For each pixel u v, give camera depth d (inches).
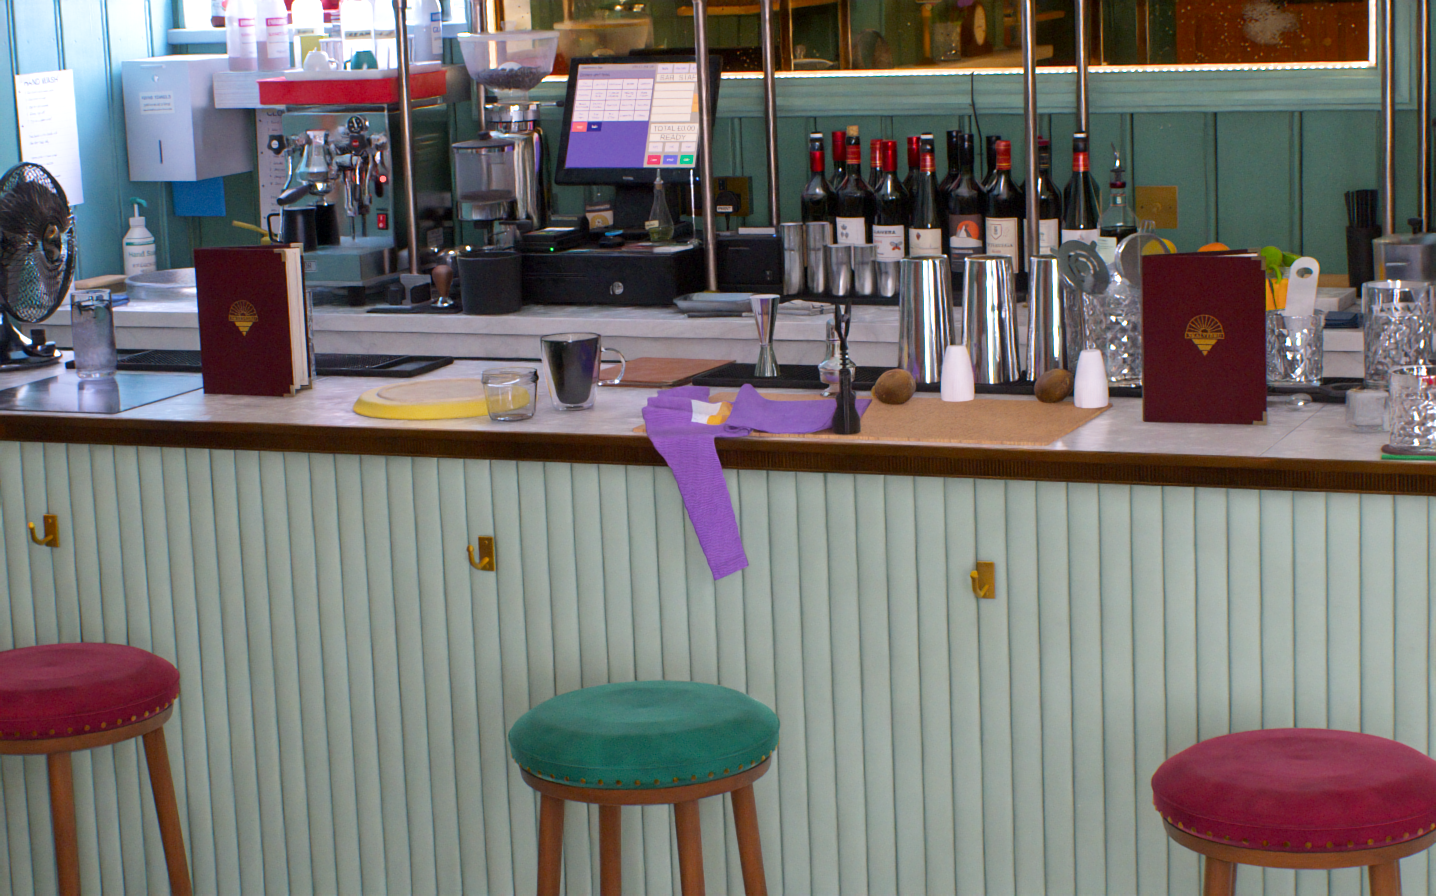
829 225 247.04
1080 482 153.70
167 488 179.00
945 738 162.03
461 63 270.60
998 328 172.56
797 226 243.25
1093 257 171.75
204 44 280.80
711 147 244.65
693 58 253.86
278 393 182.13
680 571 166.54
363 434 169.97
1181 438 156.18
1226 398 159.46
